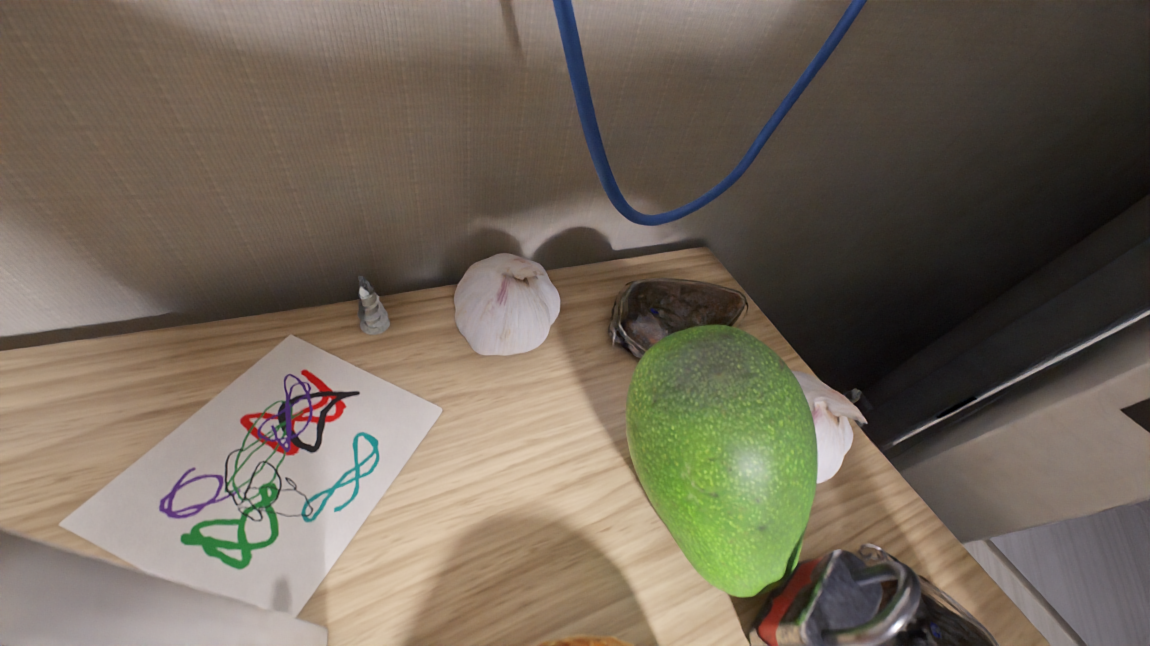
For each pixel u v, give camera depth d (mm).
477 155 198
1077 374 266
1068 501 181
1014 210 549
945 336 1047
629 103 208
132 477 147
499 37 164
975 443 204
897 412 1173
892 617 112
